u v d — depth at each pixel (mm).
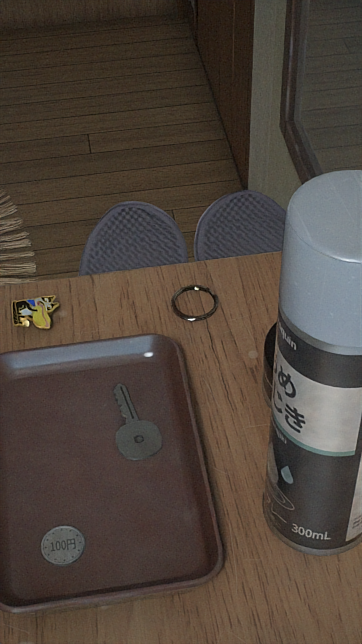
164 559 501
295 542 507
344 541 503
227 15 2051
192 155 2209
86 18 2619
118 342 591
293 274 392
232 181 2142
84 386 581
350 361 404
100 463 543
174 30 2587
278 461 477
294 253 385
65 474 538
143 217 893
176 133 2268
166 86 2403
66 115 2323
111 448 550
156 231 896
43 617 486
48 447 551
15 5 2560
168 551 504
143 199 2104
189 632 480
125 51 2518
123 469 540
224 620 484
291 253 388
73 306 636
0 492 528
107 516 519
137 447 547
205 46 2392
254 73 1422
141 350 595
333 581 498
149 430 556
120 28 2598
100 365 592
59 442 553
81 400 574
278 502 497
